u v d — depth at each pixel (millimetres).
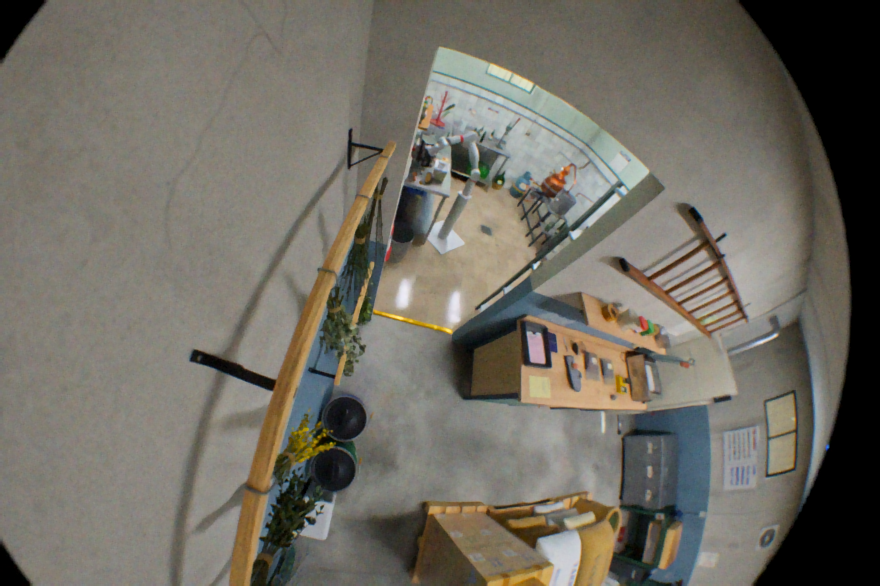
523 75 330
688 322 859
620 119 309
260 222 279
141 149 82
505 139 3144
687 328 918
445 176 1994
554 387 1233
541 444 1833
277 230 335
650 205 457
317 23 171
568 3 140
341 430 1246
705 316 683
